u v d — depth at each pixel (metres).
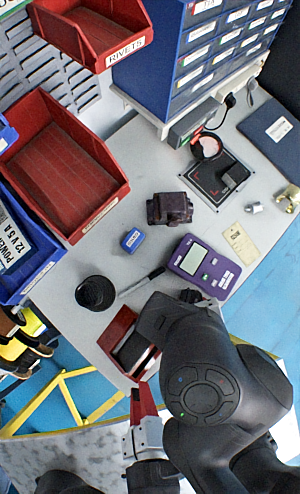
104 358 0.679
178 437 0.277
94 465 0.589
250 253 0.732
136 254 0.723
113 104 0.697
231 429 0.251
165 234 0.733
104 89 0.609
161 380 0.247
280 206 0.757
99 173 0.532
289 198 0.705
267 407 0.239
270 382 0.253
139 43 0.303
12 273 0.495
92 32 0.315
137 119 0.784
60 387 1.364
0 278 0.494
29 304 0.744
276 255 1.653
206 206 0.749
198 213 0.745
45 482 0.526
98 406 1.478
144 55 0.431
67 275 0.709
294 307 1.605
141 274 0.716
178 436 0.278
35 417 1.443
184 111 0.602
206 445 0.255
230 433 0.250
